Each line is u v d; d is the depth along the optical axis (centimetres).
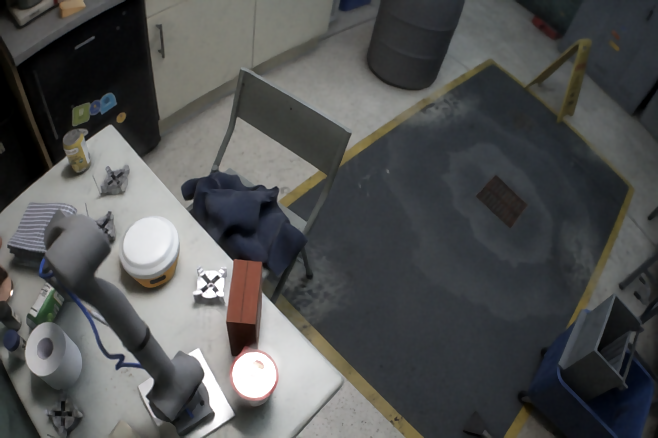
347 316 182.2
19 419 76.7
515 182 236.3
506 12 342.7
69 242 42.9
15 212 92.7
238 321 76.3
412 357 180.4
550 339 197.7
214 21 167.4
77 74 127.3
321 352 173.8
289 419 88.0
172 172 194.9
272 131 128.5
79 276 44.0
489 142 246.1
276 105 121.8
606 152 277.2
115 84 147.5
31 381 78.0
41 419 75.5
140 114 172.0
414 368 178.6
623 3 253.1
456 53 283.6
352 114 232.0
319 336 176.4
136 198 101.5
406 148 228.5
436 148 233.4
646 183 276.7
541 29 343.9
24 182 157.2
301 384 91.5
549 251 220.3
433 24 206.7
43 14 106.1
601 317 143.3
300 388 91.1
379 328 182.8
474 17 319.6
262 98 122.7
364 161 218.6
